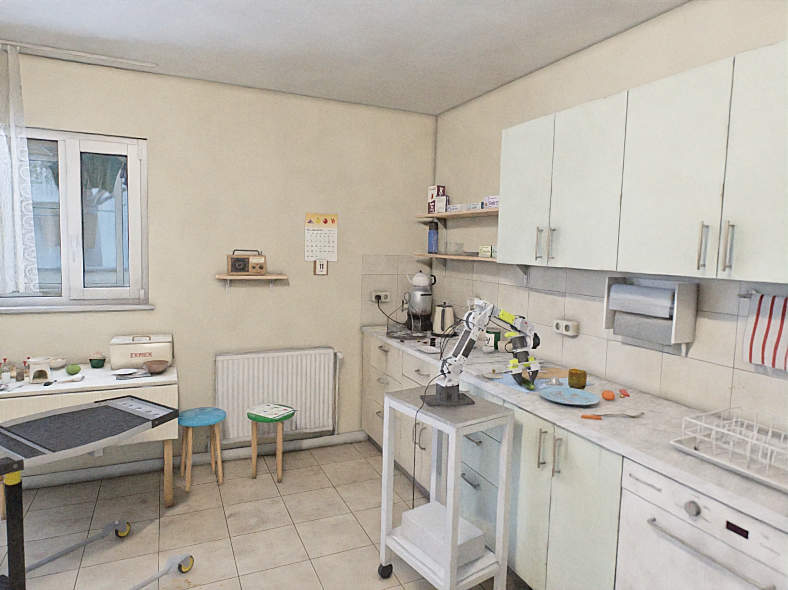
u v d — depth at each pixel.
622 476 1.676
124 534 2.583
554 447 1.922
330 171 3.651
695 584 1.452
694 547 1.418
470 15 2.234
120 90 3.066
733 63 1.585
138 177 3.173
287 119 3.493
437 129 3.959
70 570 2.315
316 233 3.645
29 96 2.883
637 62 2.289
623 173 1.966
